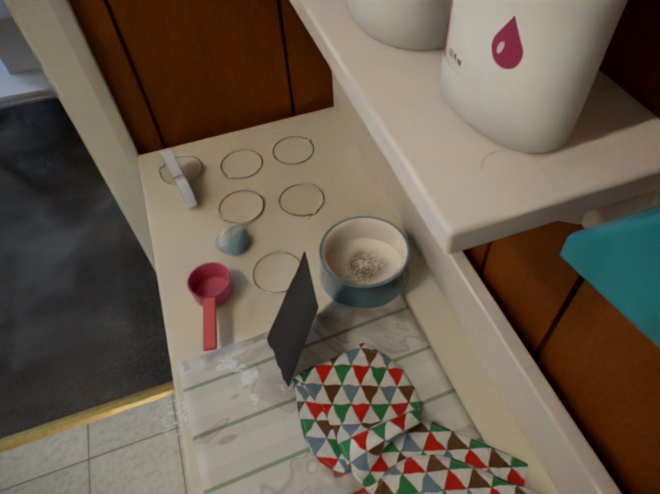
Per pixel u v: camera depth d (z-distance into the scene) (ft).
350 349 1.718
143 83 2.253
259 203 2.213
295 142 2.449
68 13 1.927
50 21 1.928
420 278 1.932
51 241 6.064
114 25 2.047
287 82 2.481
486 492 1.454
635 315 0.623
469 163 0.844
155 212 2.210
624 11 0.905
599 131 0.875
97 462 4.480
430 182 0.821
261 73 2.401
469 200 0.793
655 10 0.849
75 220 6.253
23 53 6.742
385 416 1.594
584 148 0.851
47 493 4.351
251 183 2.291
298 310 1.630
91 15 1.992
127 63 2.168
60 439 4.620
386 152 0.923
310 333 1.805
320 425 1.596
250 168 2.352
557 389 1.488
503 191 0.801
